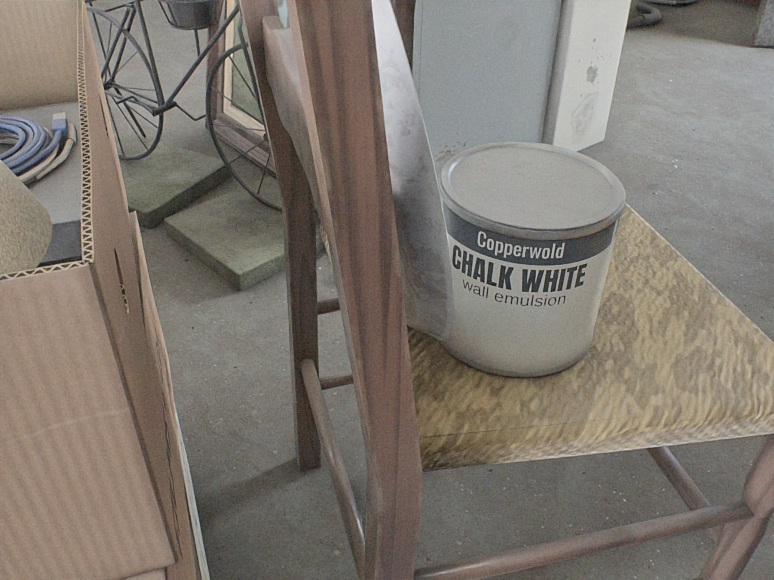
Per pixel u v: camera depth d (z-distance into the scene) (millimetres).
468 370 641
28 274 317
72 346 344
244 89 1943
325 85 337
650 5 3301
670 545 1014
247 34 721
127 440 390
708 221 1737
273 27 687
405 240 462
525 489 1093
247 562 986
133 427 387
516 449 585
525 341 608
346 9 319
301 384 1008
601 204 578
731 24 3095
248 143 1950
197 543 777
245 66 1911
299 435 1067
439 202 422
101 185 450
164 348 911
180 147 2019
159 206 1672
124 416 380
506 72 1709
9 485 379
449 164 624
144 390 471
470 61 1614
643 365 649
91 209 363
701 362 653
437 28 1505
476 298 600
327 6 315
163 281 1508
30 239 408
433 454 576
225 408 1219
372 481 547
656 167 1963
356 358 443
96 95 609
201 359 1317
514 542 1018
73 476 391
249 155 1936
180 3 1402
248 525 1034
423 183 419
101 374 359
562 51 1798
